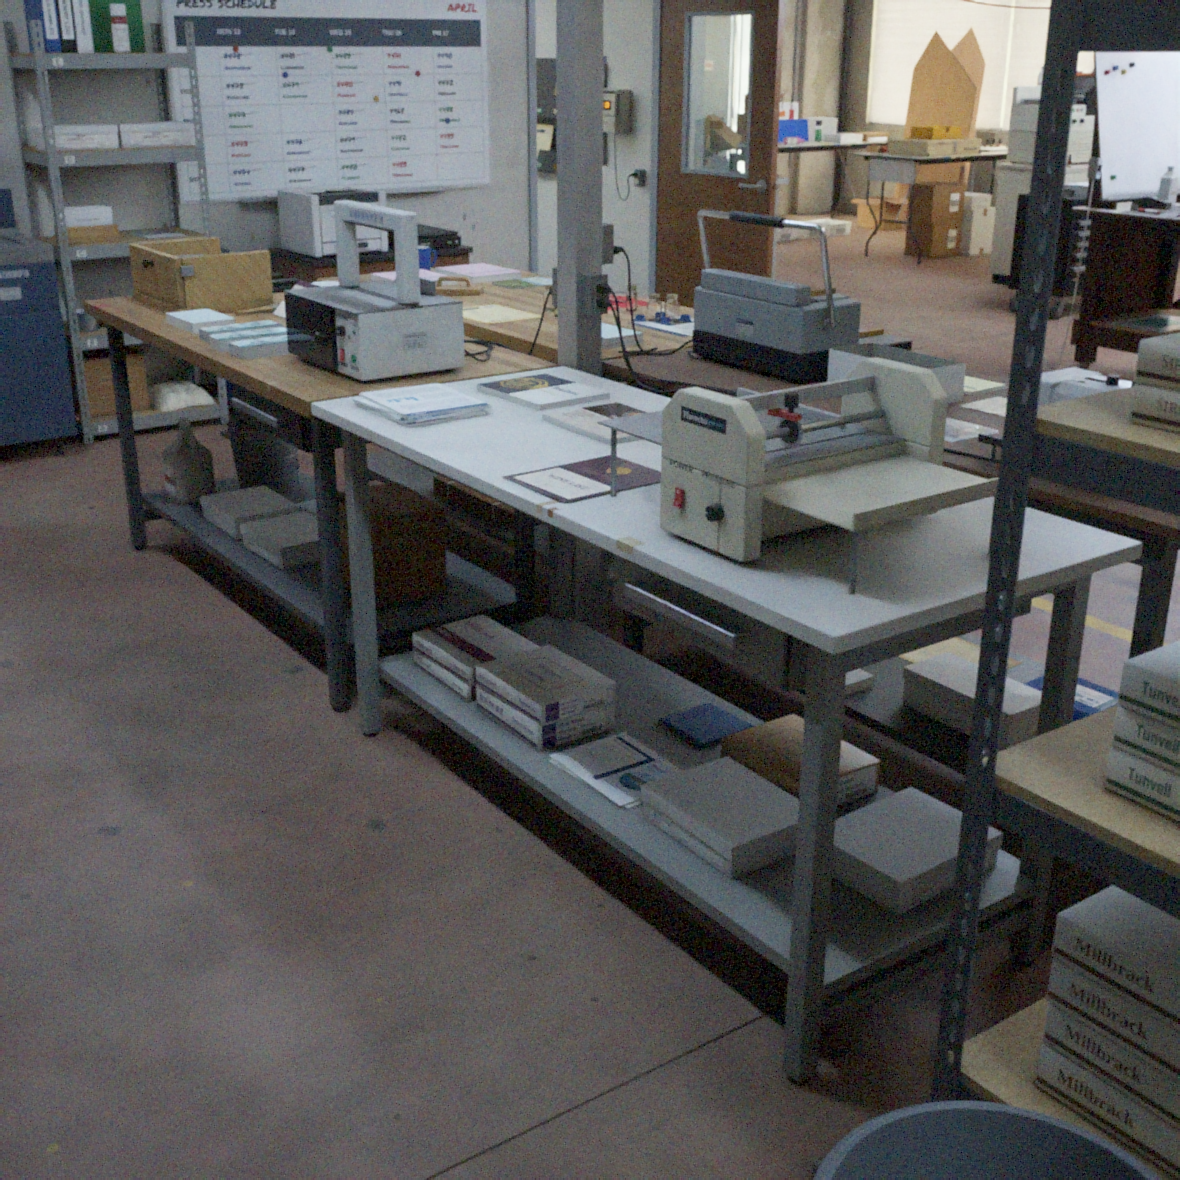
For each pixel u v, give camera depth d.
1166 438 1.409
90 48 6.170
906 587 2.317
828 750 2.285
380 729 3.803
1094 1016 1.661
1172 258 7.831
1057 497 2.808
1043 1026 1.867
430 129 7.632
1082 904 1.693
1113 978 1.628
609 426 2.706
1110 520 2.718
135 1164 2.343
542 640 3.905
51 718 3.901
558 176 3.794
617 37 8.989
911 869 2.678
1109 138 7.296
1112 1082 1.664
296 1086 2.520
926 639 2.486
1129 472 1.411
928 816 2.863
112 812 3.422
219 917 3.009
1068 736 1.727
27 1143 2.388
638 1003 2.739
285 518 4.674
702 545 2.511
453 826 3.362
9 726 3.855
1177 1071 1.581
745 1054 2.601
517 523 4.124
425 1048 2.616
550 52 9.604
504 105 7.860
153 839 3.305
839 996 2.536
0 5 6.288
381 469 5.488
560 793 3.103
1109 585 4.875
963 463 3.009
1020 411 1.501
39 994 2.764
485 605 4.150
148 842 3.293
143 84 6.732
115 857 3.232
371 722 3.779
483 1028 2.669
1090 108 10.634
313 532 4.539
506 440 3.183
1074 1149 1.579
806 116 15.374
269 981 2.803
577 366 3.914
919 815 2.867
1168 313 7.821
